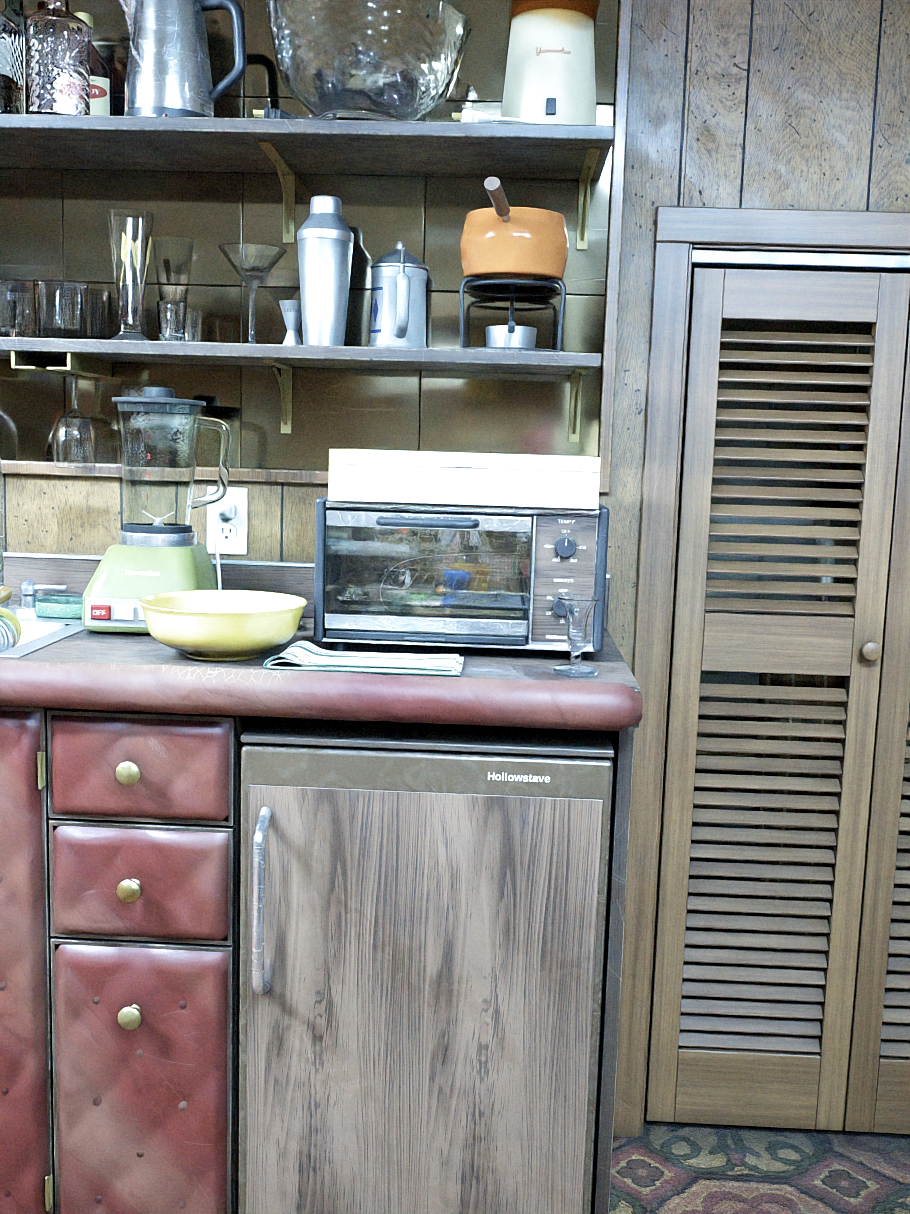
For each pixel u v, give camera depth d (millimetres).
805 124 1864
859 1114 2087
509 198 1893
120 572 1761
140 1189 1591
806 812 2208
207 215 1917
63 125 1664
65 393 1971
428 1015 1537
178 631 1520
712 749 2016
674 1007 2076
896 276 1899
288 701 1459
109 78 1838
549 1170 1558
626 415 1935
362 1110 1559
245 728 1580
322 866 1517
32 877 1541
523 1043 1536
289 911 1527
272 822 1512
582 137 1636
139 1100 1574
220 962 1552
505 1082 1545
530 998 1528
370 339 1847
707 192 1884
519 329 1782
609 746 1502
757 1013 2075
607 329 1903
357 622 1642
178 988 1554
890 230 1868
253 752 1503
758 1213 1888
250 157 1801
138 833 1537
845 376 1937
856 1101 2084
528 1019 1532
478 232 1741
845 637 1978
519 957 1521
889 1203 1923
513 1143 1555
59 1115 1589
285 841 1515
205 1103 1572
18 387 1967
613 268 1890
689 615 1985
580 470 1588
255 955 1483
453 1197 1569
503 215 1691
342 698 1455
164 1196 1594
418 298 1825
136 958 1555
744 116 1867
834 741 2191
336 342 1791
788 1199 1926
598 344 1916
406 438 1950
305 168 1863
